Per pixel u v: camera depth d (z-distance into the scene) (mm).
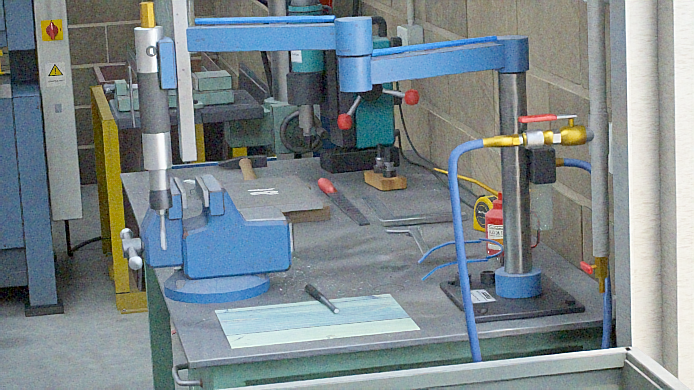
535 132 2729
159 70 2878
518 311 2932
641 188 2701
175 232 3133
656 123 2686
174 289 3155
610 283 2916
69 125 6532
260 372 2854
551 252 3369
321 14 4175
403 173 4206
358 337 2872
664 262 2716
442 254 3397
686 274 2671
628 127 2611
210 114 4636
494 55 2932
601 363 2611
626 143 2622
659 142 2693
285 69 4787
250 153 6905
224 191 3133
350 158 4248
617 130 2657
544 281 3113
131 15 8808
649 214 2711
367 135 4254
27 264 6518
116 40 8817
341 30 2797
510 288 3011
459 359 2970
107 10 8782
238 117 4651
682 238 2659
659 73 2668
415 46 2874
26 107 6412
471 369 2575
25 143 6435
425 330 2892
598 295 3050
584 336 2946
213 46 2871
